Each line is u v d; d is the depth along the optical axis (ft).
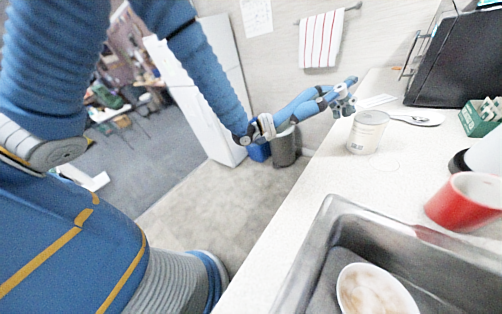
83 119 1.205
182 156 8.190
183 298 2.359
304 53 3.530
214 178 6.285
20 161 1.081
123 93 13.086
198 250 3.869
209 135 5.585
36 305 1.154
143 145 10.522
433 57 1.565
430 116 1.691
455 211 0.873
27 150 1.083
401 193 1.200
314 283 1.304
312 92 1.331
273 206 4.696
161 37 0.881
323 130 4.818
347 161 1.558
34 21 0.723
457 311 1.085
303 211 1.286
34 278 1.142
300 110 1.343
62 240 1.230
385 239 1.127
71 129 1.160
